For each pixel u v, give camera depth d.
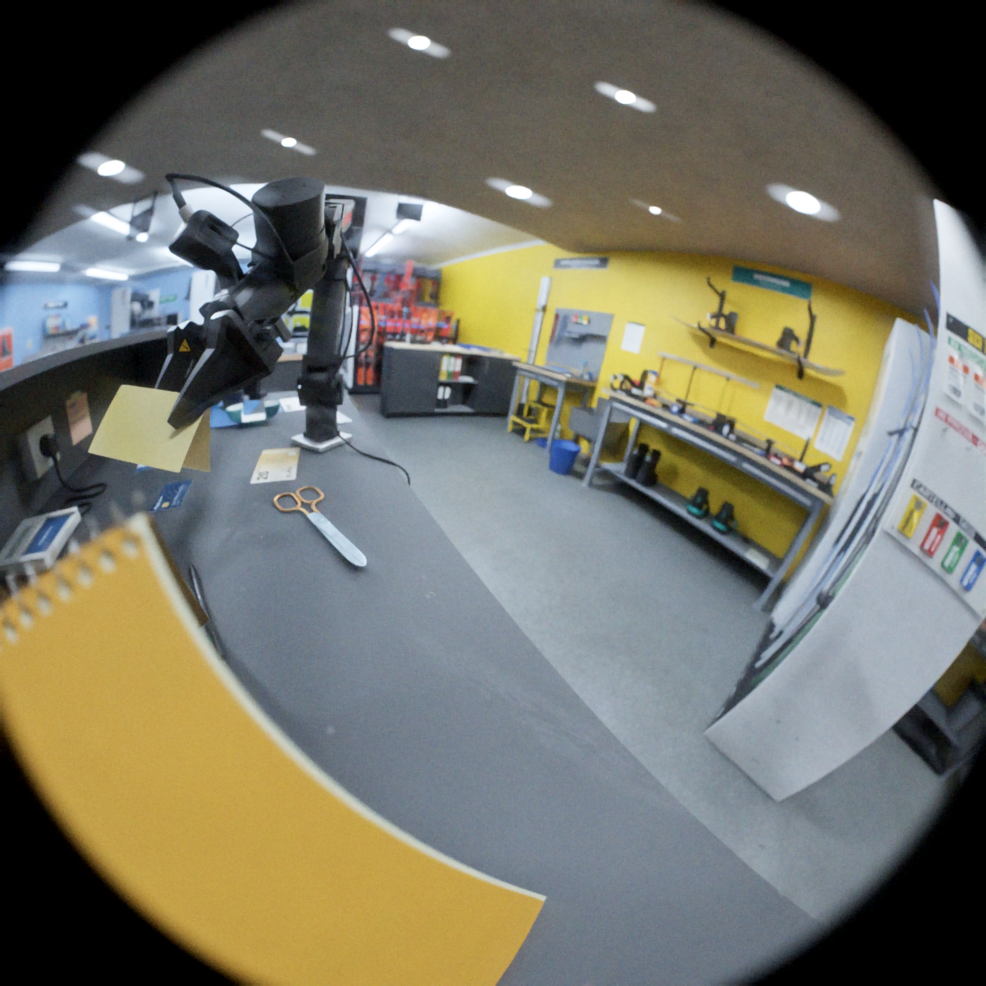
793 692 0.629
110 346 0.226
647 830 0.120
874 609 0.436
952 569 0.212
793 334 1.395
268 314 0.196
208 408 0.173
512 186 1.676
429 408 3.820
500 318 4.414
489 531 1.965
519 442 3.622
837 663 0.516
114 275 1.956
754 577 1.959
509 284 4.106
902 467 0.596
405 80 0.542
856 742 0.381
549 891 0.089
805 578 1.308
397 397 3.524
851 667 0.472
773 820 0.498
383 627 0.244
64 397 0.212
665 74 0.325
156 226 1.392
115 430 0.121
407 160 1.336
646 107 0.557
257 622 0.211
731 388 2.073
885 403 0.787
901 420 0.651
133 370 0.492
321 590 0.262
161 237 1.729
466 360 4.156
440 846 0.110
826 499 1.187
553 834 0.122
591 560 1.873
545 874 0.099
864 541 0.744
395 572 0.304
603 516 2.398
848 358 1.200
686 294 2.173
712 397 2.232
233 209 1.848
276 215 0.141
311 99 0.532
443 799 0.137
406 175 1.565
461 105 0.763
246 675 0.169
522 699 0.209
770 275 1.502
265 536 0.303
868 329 0.990
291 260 0.187
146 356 0.512
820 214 0.618
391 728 0.172
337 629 0.231
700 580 1.844
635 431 2.872
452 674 0.220
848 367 1.219
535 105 0.725
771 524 1.948
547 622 1.396
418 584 0.297
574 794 0.147
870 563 0.459
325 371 0.462
